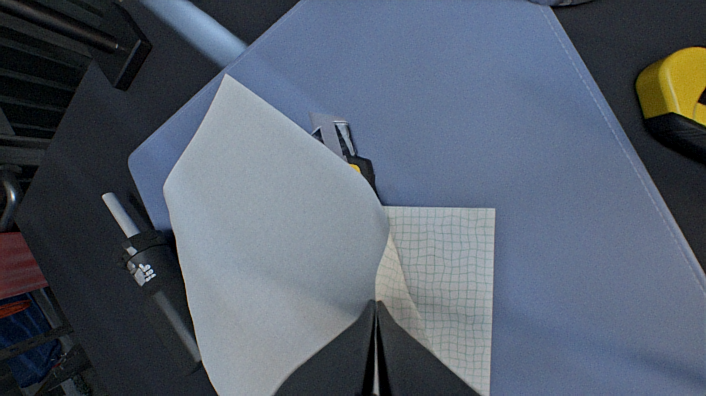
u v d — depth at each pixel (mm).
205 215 184
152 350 266
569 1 127
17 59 814
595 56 130
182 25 215
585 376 141
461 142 151
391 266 131
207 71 211
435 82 153
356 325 90
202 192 192
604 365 138
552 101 135
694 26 117
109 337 289
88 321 301
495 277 152
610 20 127
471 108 148
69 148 282
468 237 144
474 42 144
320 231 163
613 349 136
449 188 155
